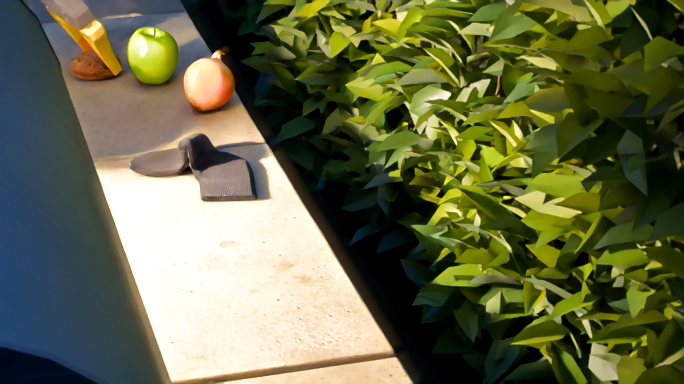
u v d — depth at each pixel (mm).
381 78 2064
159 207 1811
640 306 1331
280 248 1722
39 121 867
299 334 1555
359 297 1625
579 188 1528
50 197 767
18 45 979
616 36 1518
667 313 1422
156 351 751
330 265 1687
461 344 1798
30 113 868
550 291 1653
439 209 1956
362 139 2206
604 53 1231
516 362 1795
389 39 2168
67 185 806
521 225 1671
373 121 2154
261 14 2494
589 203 1465
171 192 1848
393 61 2017
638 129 1266
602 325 1608
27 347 596
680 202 1275
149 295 1623
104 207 876
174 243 1730
